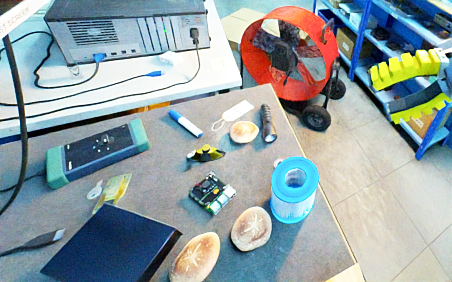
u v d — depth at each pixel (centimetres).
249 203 59.0
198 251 48.0
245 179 63.3
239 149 69.8
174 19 88.8
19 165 57.7
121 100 73.4
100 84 76.8
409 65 25.1
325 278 50.7
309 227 57.4
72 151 58.6
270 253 52.2
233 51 233.2
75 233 45.7
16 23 31.9
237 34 240.0
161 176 60.3
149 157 63.4
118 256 44.2
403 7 181.0
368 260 119.5
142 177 59.5
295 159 60.6
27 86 72.1
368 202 142.0
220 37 109.6
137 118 71.7
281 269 50.5
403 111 28.5
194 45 97.7
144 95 76.3
